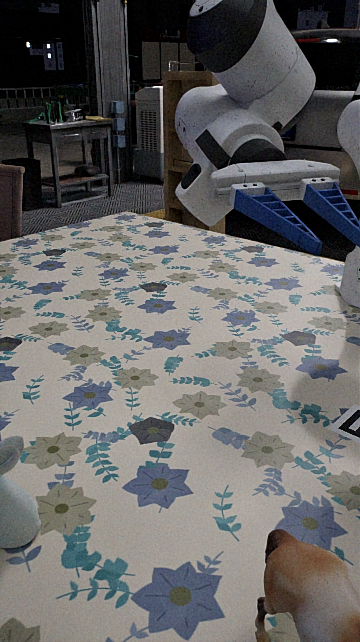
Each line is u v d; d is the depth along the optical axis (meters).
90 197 5.322
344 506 0.606
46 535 0.571
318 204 0.543
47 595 0.506
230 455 0.686
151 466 0.668
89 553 0.550
